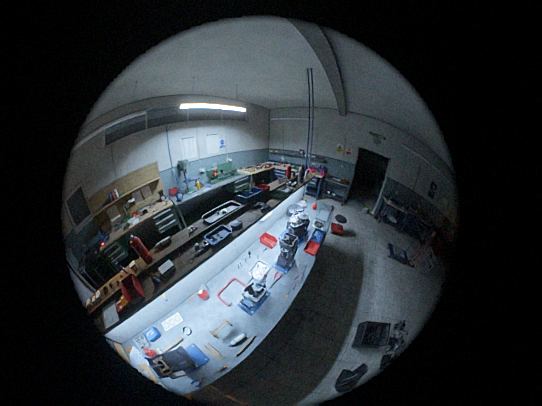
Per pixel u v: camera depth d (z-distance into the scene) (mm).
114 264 1053
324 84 1277
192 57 429
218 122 2721
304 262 1056
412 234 1881
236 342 470
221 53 525
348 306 1193
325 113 2870
